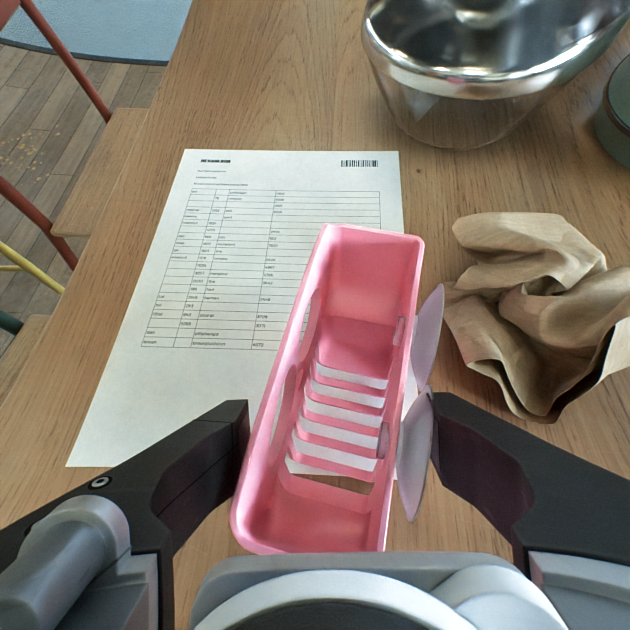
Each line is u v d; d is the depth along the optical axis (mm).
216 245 334
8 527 97
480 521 222
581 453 239
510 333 261
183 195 368
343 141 403
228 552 218
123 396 266
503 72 292
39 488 240
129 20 2128
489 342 230
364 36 342
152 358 280
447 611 54
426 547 216
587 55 302
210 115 433
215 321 294
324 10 547
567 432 245
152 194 370
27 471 245
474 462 126
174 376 272
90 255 333
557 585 75
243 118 428
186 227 346
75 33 2048
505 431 122
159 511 106
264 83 462
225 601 56
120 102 1784
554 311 237
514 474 108
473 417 132
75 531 76
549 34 292
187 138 413
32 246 1350
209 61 490
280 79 466
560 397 252
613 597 75
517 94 303
